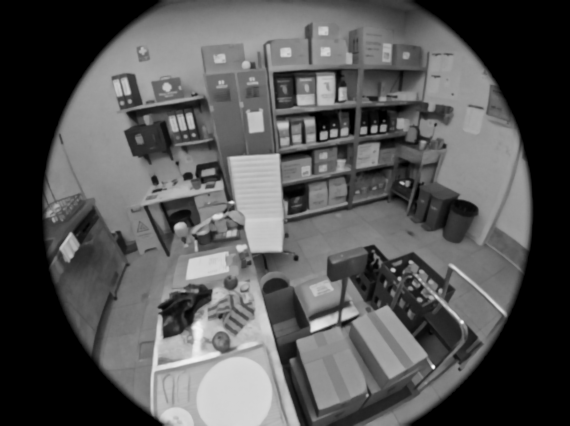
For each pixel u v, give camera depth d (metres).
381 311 1.048
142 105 1.936
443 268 2.007
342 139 2.512
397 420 1.031
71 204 1.608
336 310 1.665
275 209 2.164
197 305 0.833
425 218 2.635
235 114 2.004
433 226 2.470
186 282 0.984
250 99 1.977
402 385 0.992
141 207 2.371
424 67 2.306
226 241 1.234
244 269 1.039
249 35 2.047
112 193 2.383
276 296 1.509
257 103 2.014
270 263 2.262
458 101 2.097
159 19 1.712
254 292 0.921
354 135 2.490
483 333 1.384
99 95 1.864
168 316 0.829
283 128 2.241
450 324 1.087
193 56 1.994
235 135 2.100
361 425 0.945
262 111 2.063
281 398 0.577
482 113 1.871
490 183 1.978
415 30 2.285
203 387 0.595
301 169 2.539
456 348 0.758
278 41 1.827
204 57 1.757
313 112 2.667
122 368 1.357
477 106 1.901
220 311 0.797
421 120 2.655
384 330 0.959
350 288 1.925
